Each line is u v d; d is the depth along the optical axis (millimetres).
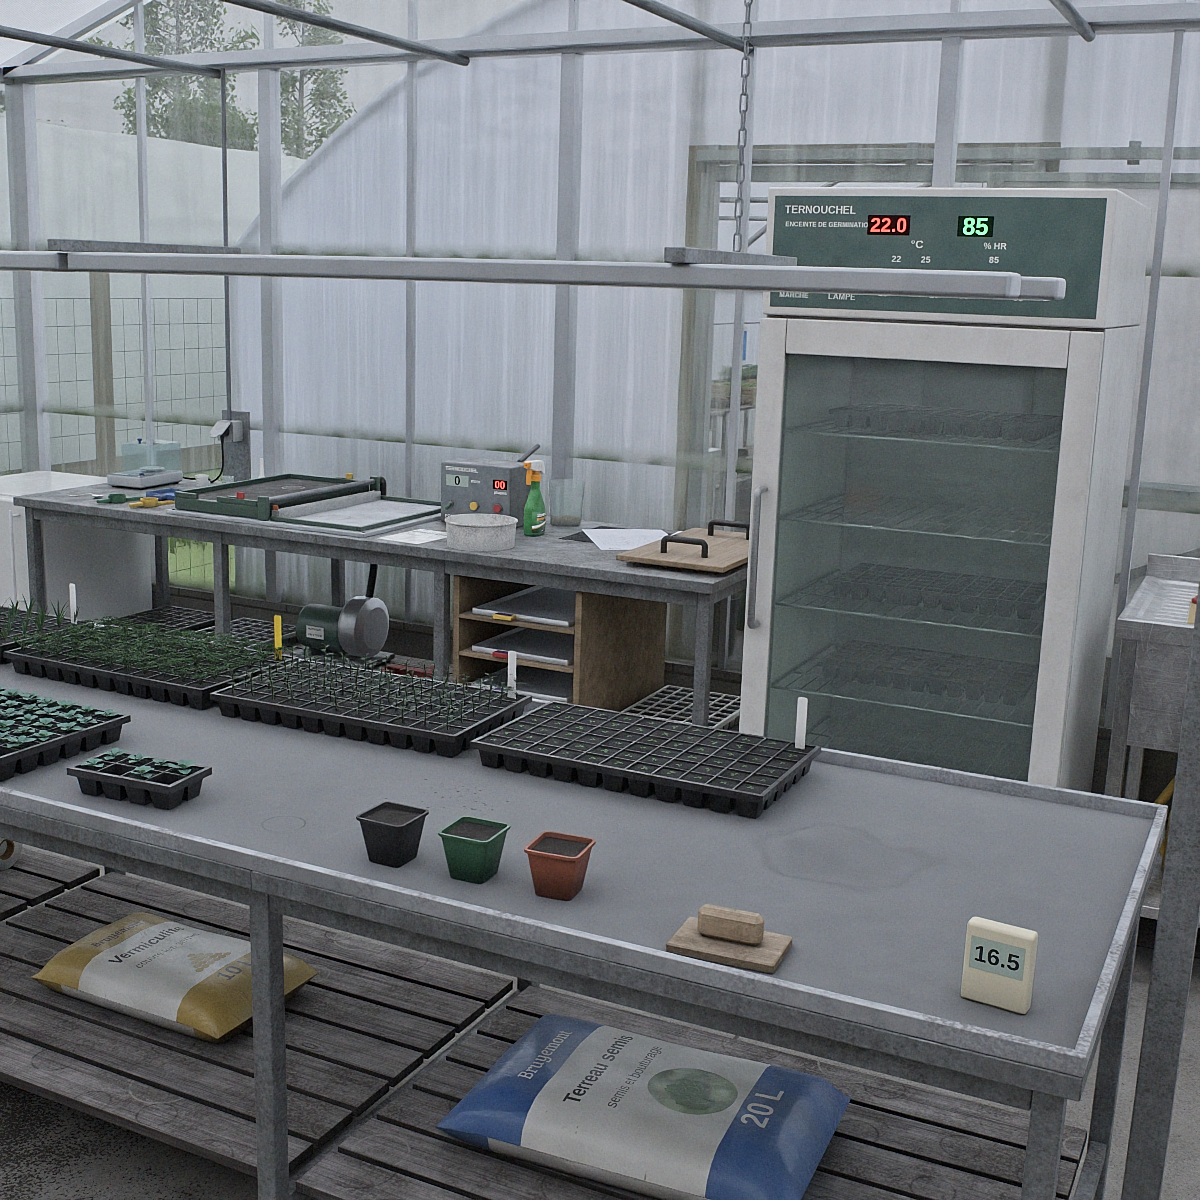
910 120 5341
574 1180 2254
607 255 5978
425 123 6246
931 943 1871
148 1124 2358
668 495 6048
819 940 1871
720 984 1738
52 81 5352
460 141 6186
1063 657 3326
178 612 5305
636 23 5744
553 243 6077
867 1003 1662
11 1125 2786
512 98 6042
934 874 2095
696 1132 2208
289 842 2142
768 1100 2288
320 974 2893
